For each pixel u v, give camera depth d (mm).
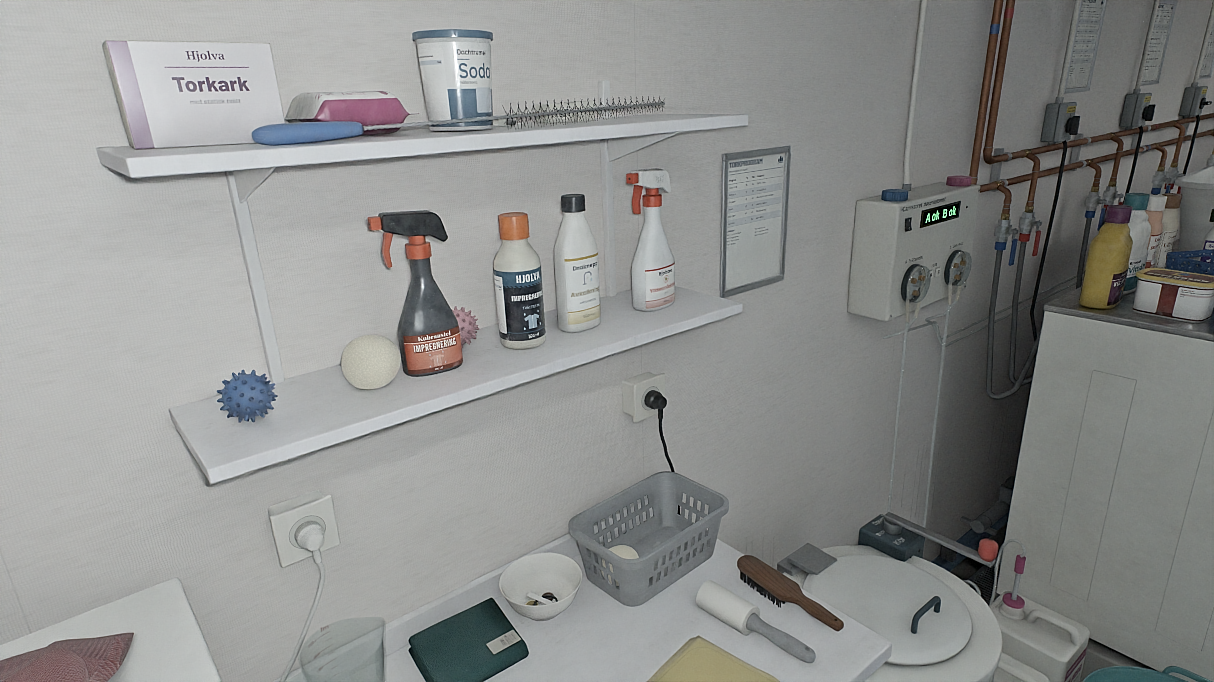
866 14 1659
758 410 1765
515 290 1044
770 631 1183
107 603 936
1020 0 2104
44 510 868
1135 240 2053
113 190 835
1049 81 2361
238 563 1030
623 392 1438
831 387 1959
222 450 804
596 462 1445
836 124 1688
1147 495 1980
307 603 1114
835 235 1796
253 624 1067
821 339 1870
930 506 2588
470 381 969
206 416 892
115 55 727
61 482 872
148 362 898
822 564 1638
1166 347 1864
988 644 1434
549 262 1252
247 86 798
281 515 1004
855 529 2254
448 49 901
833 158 1712
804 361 1843
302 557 1039
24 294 808
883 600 1522
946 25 1886
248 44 789
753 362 1704
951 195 1879
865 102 1740
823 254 1782
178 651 781
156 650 784
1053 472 2153
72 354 848
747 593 1324
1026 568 2290
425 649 1166
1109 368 1973
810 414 1923
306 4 916
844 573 1611
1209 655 1967
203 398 948
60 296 828
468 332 1072
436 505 1222
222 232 915
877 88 1758
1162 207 2162
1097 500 2078
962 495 2759
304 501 1044
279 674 1113
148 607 850
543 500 1377
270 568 1062
